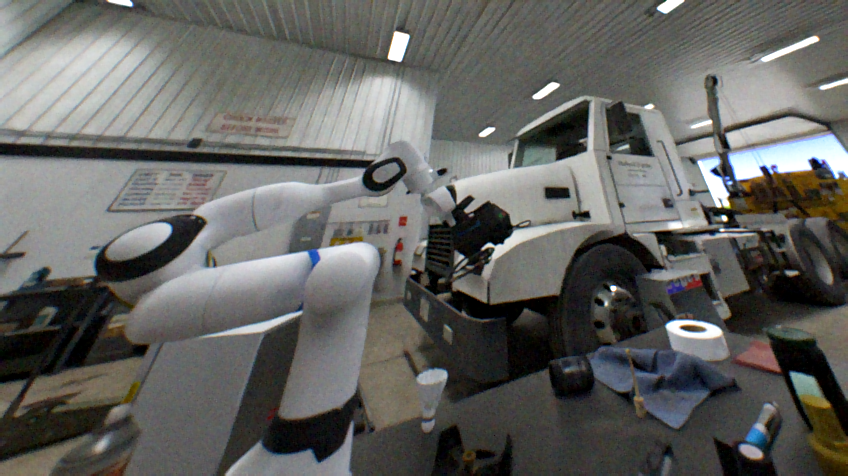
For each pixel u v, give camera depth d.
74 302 3.295
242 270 0.479
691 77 8.795
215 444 1.022
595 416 0.567
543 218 2.658
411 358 2.663
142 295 0.448
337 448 0.410
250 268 0.484
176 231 0.476
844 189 5.999
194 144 4.444
